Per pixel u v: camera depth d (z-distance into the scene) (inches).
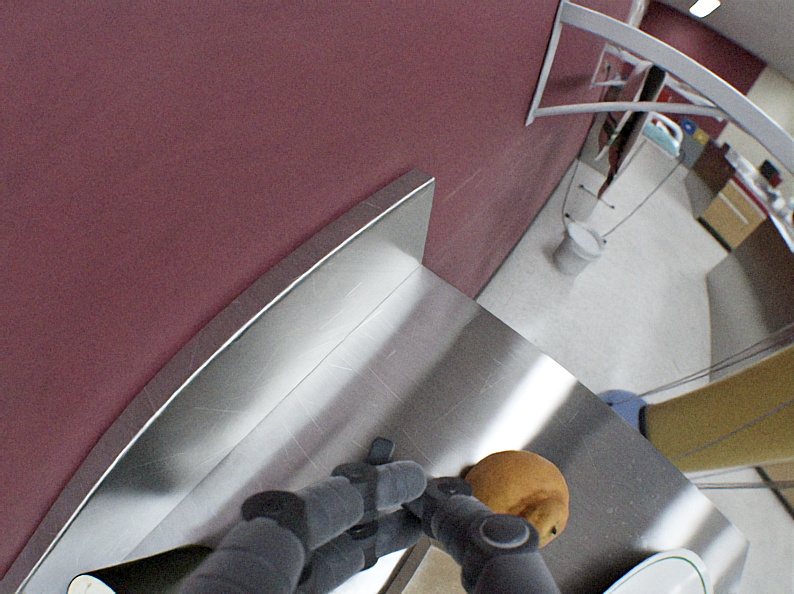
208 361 4.33
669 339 46.06
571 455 6.70
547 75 9.76
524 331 48.05
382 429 7.38
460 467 6.80
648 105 6.73
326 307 6.59
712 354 41.88
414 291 9.66
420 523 4.31
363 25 3.09
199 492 6.15
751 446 10.42
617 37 5.37
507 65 7.02
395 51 3.95
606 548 4.93
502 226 26.52
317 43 2.90
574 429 7.10
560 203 68.28
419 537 4.13
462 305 9.37
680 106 5.46
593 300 51.53
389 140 5.77
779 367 8.92
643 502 5.45
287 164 4.20
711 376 39.04
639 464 6.18
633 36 4.79
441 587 4.32
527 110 11.41
